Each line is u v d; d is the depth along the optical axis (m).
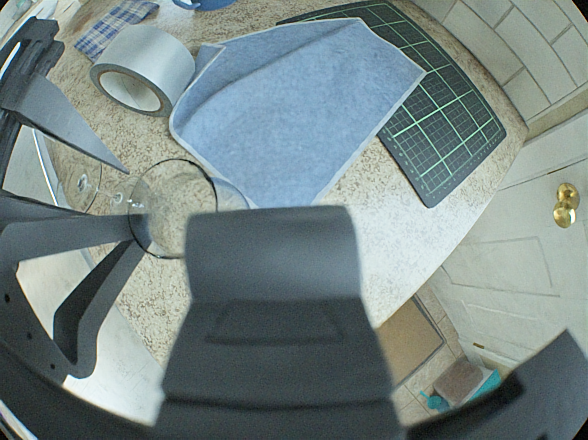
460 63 0.270
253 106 0.239
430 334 1.092
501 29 0.183
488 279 0.639
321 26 0.258
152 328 0.213
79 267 0.286
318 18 0.263
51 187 0.304
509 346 0.640
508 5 0.133
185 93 0.222
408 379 1.057
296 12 0.267
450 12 0.242
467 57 0.274
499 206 0.454
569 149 0.187
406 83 0.249
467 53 0.276
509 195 0.406
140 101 0.225
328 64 0.242
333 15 0.265
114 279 0.072
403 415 1.032
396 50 0.252
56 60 0.075
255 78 0.231
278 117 0.241
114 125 0.238
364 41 0.248
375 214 0.234
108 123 0.239
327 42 0.237
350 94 0.242
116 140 0.236
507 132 0.258
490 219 0.508
